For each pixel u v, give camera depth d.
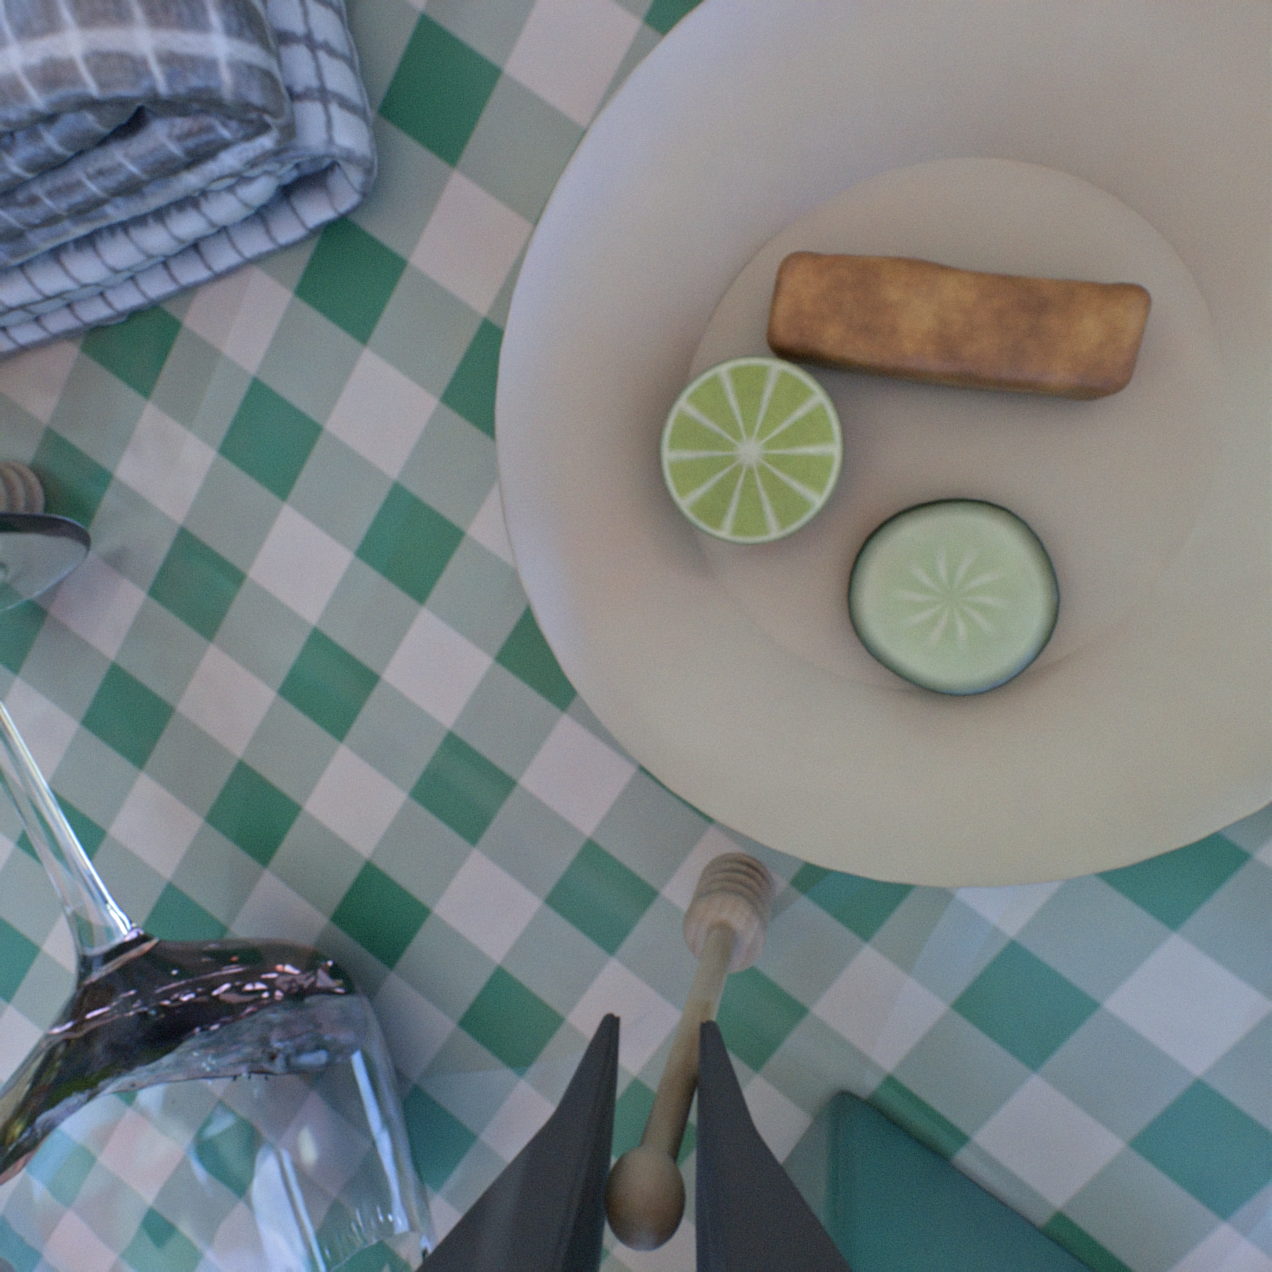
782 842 0.204
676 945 0.239
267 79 0.170
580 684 0.209
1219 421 0.185
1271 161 0.170
